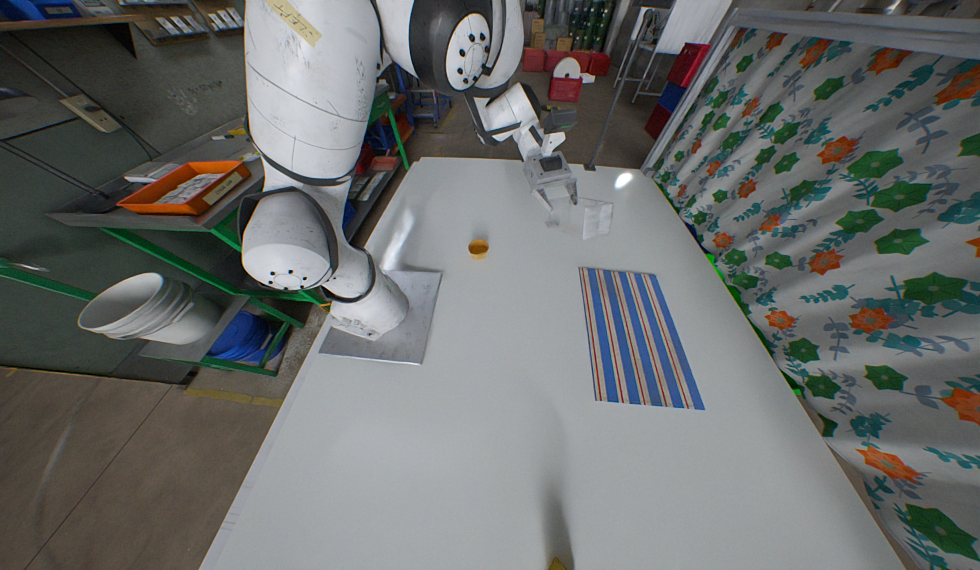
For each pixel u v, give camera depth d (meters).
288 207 0.259
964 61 0.308
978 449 0.279
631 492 0.389
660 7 0.616
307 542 0.342
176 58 0.966
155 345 0.846
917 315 0.340
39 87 0.656
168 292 0.748
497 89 0.381
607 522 0.365
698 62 2.332
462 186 0.979
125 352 0.883
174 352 0.832
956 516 0.294
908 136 0.355
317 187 0.299
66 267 0.734
